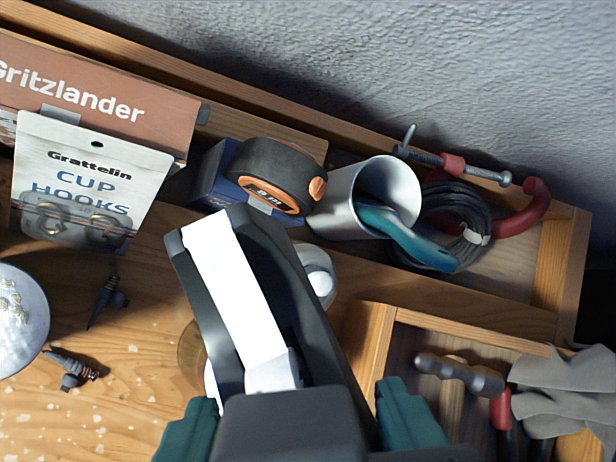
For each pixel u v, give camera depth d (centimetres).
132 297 49.9
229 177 46.4
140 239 50.4
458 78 50.3
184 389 51.1
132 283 49.9
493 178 62.6
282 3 44.9
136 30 56.8
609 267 117.7
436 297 61.5
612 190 70.0
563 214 69.0
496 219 67.9
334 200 54.0
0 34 34.1
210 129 51.9
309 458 11.4
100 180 39.5
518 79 47.7
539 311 66.6
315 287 37.7
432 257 42.2
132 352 49.6
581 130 55.0
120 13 54.1
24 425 46.2
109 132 36.1
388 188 58.1
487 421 62.0
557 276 69.2
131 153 36.6
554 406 59.1
